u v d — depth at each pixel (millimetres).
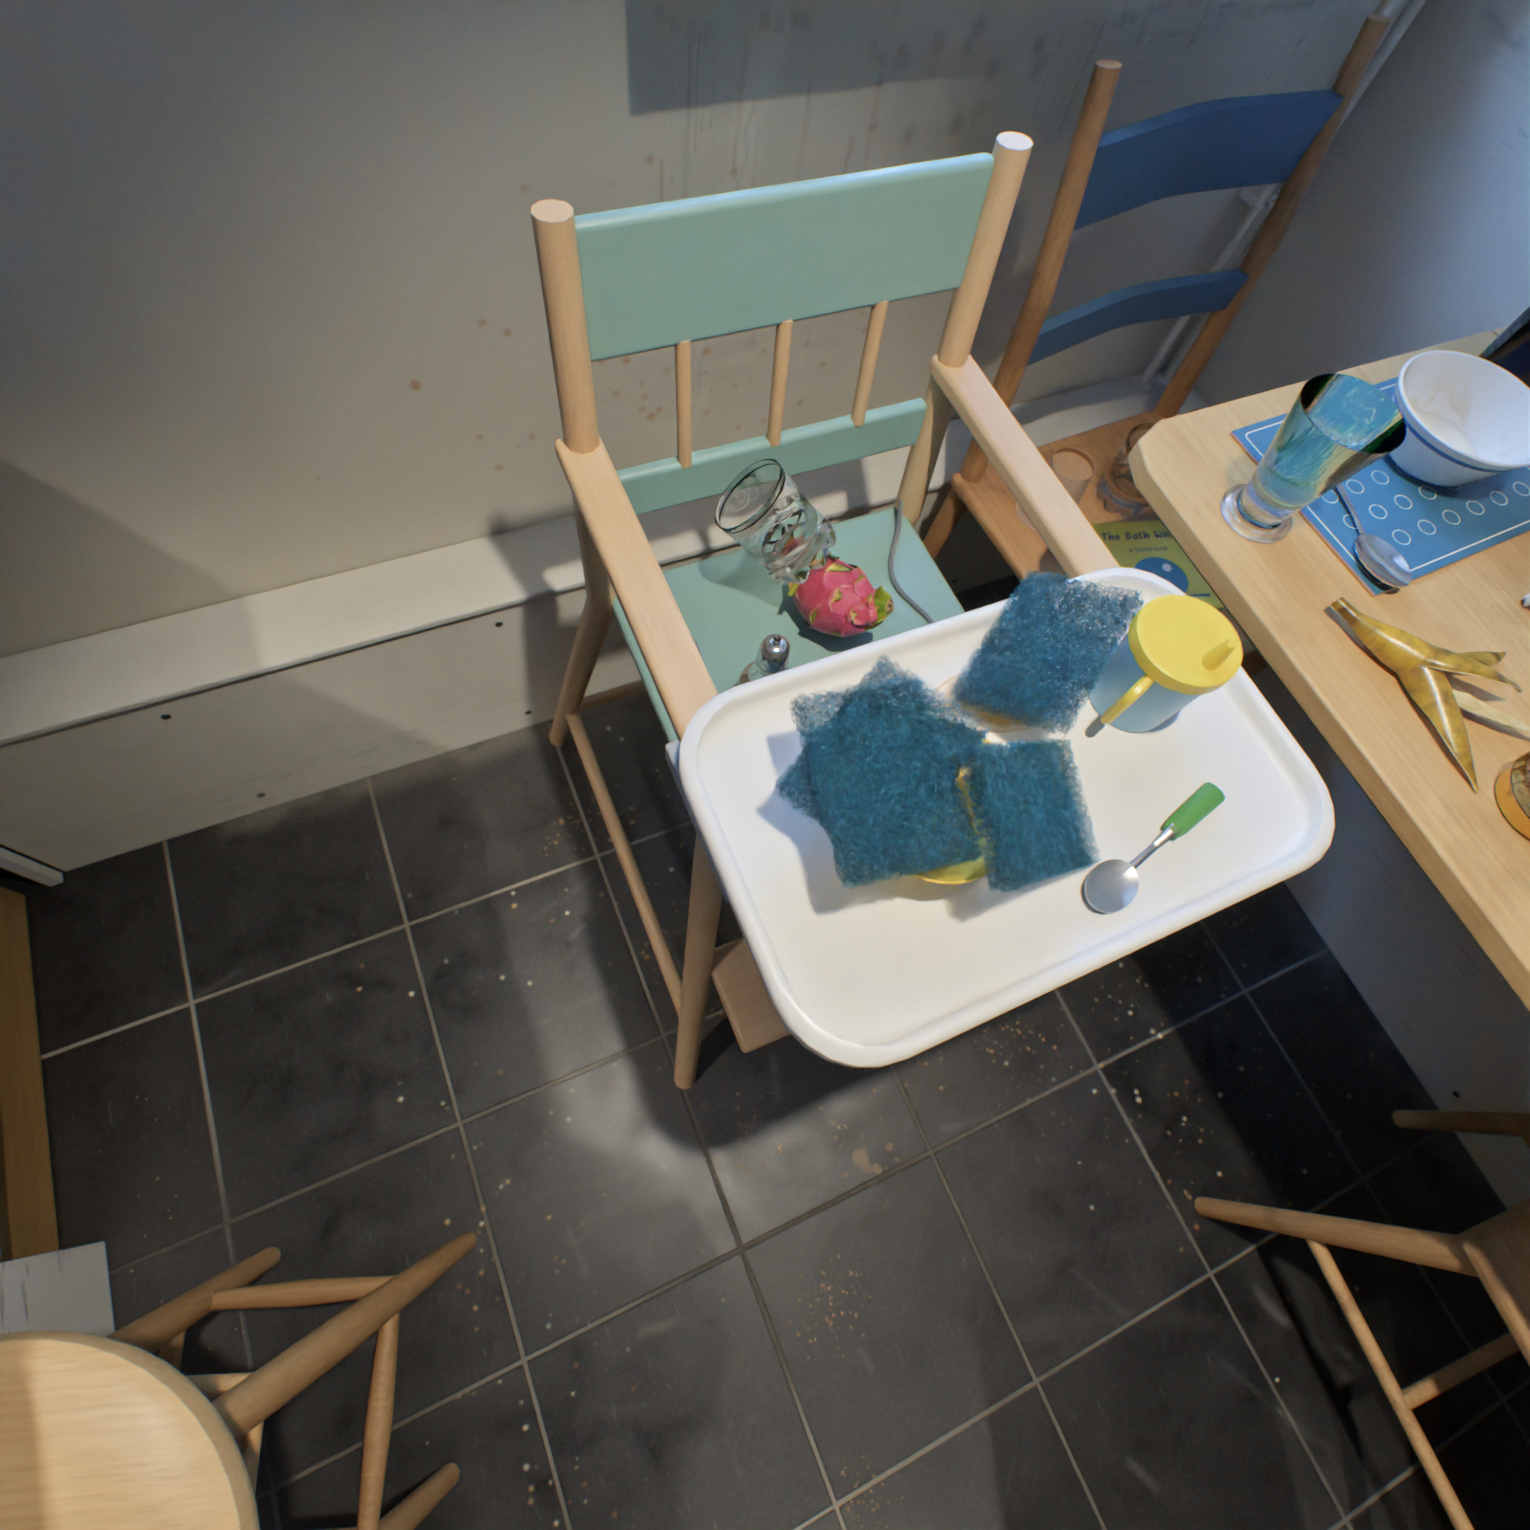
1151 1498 1036
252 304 731
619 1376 1029
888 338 1079
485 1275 1057
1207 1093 1252
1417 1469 1080
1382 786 629
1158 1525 1025
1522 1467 1093
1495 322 980
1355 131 1048
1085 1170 1188
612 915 1267
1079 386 1346
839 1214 1130
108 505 844
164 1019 1140
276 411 828
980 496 1097
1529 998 579
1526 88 889
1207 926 1366
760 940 490
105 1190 1051
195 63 578
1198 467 744
